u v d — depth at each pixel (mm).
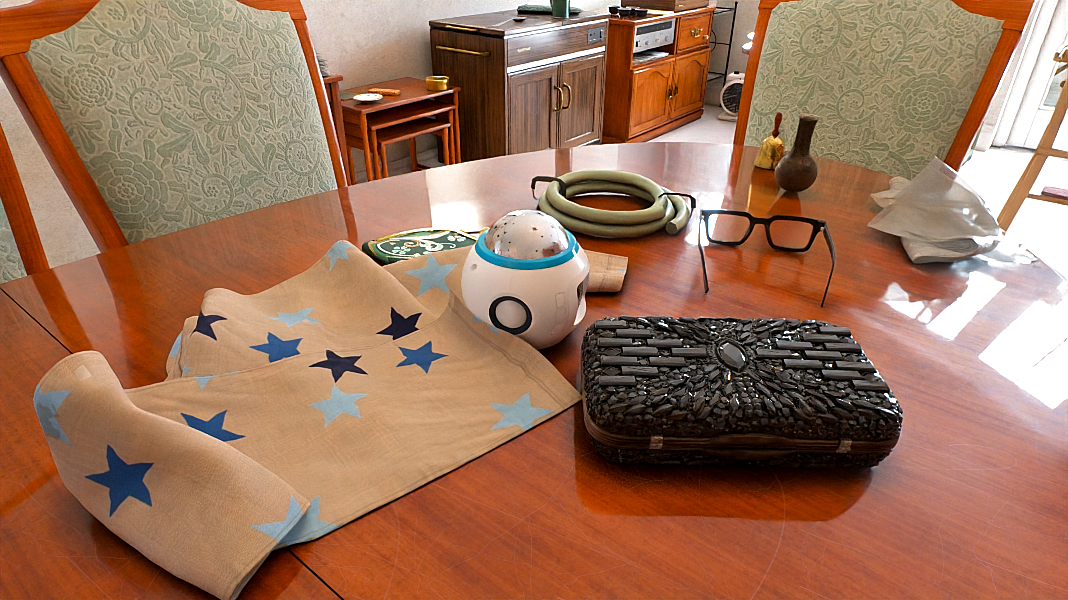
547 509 438
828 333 524
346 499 440
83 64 819
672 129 3947
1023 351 606
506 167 1041
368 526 424
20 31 783
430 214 873
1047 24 3402
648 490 453
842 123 1193
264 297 670
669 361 486
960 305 678
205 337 526
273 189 1022
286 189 1040
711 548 412
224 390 507
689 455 457
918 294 697
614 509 438
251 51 985
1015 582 393
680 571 397
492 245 564
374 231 823
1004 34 1053
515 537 418
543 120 2923
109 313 648
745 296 690
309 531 417
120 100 849
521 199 923
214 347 525
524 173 1017
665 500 446
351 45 2600
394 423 499
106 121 839
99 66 832
